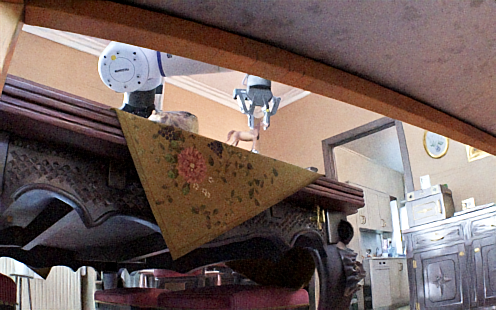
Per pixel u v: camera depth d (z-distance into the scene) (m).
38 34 3.219
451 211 2.979
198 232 0.680
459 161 3.224
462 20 0.405
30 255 1.857
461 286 2.507
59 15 0.328
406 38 0.448
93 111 0.600
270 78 0.474
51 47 3.331
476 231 2.543
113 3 0.360
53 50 3.342
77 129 0.567
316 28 0.433
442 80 0.545
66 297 2.862
